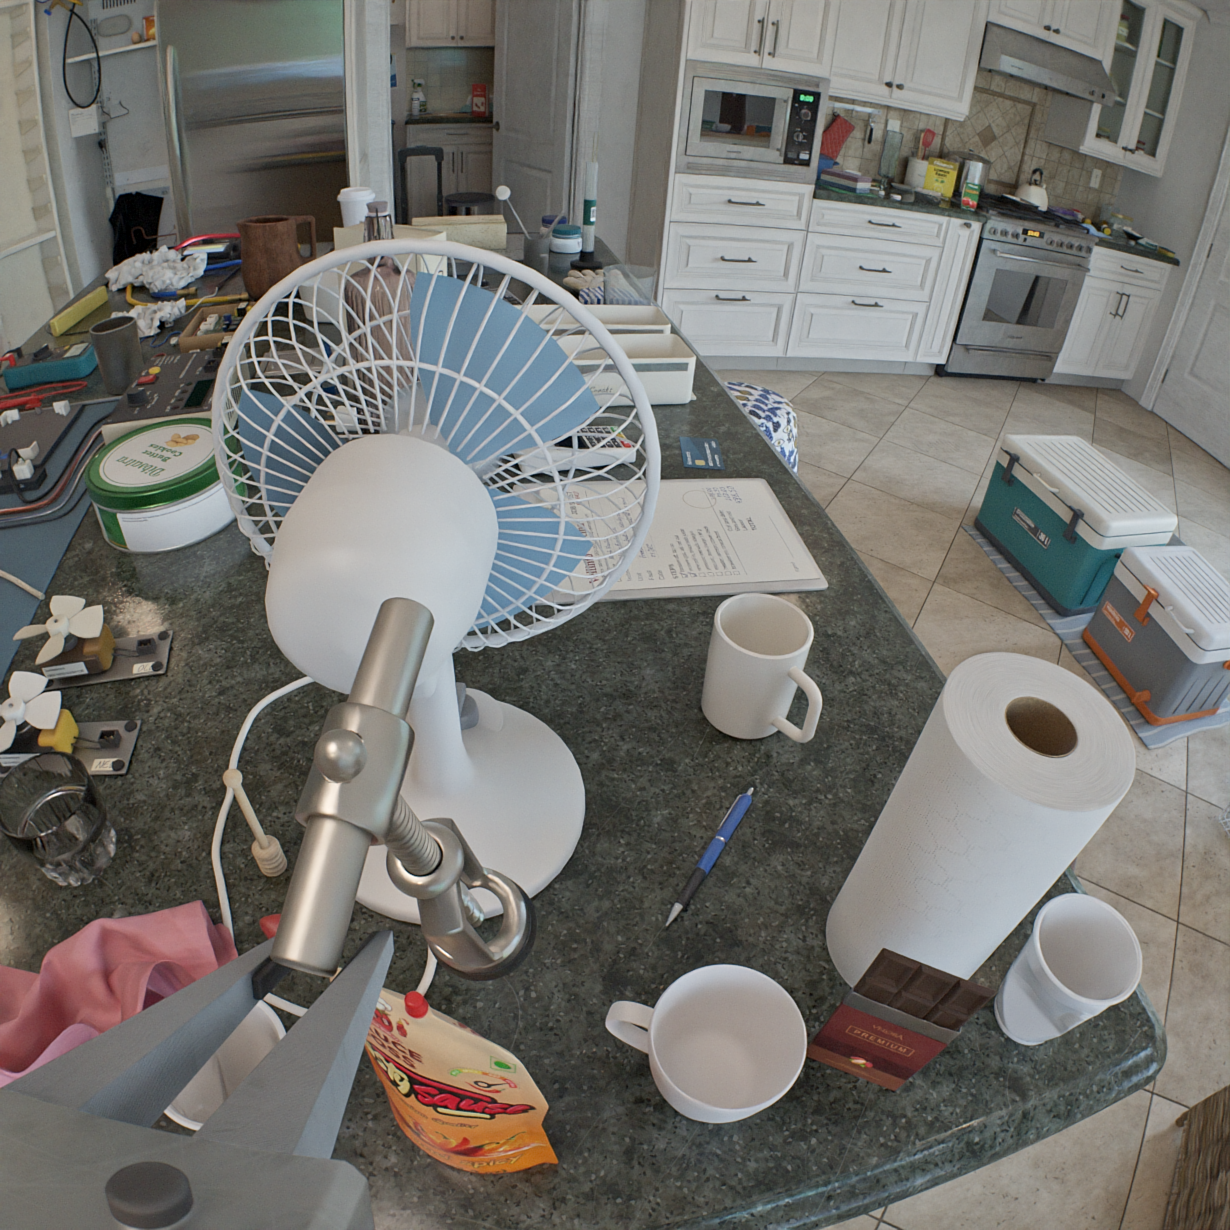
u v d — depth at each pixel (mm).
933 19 2810
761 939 516
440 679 479
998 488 2534
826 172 3138
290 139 2400
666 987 485
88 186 2486
